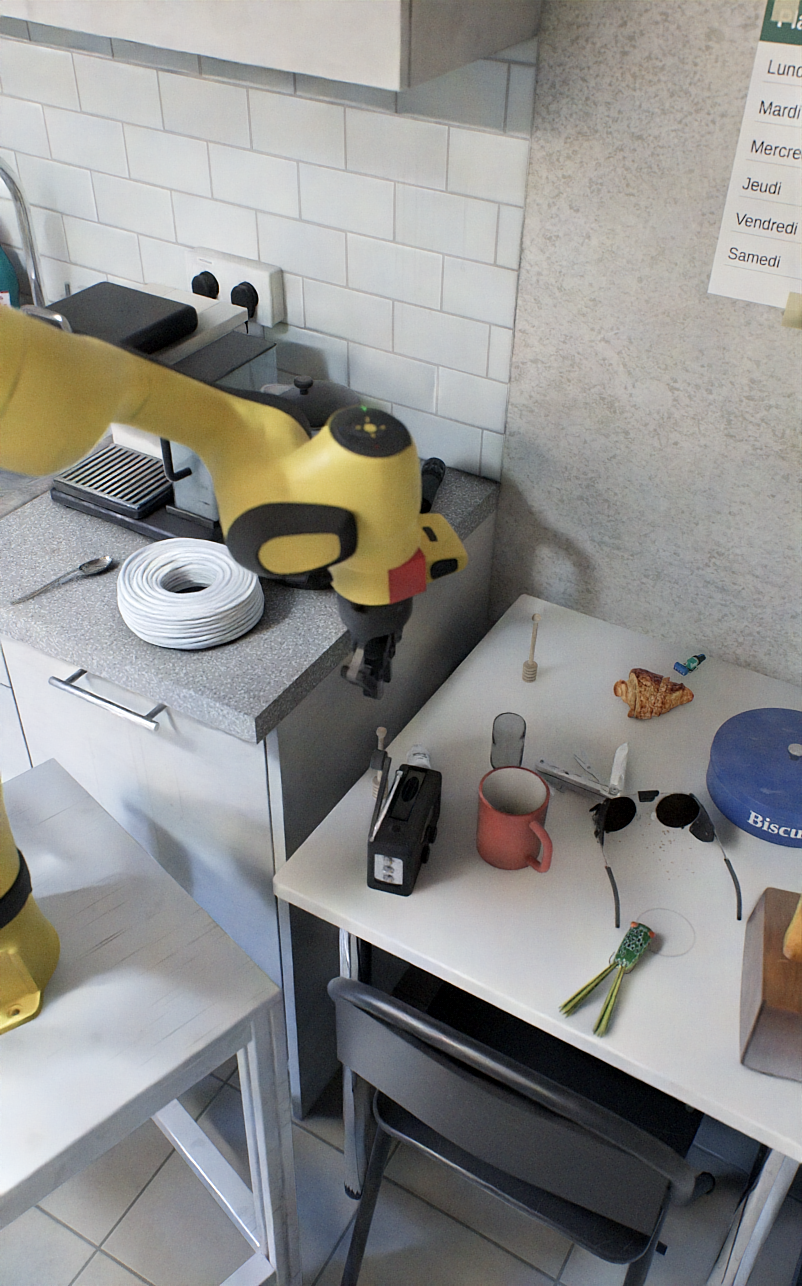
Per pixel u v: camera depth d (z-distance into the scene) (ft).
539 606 5.611
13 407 2.629
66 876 4.322
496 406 5.258
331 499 3.150
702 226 4.383
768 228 4.263
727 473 4.877
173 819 5.084
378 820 4.117
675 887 4.256
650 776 4.707
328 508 3.147
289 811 4.665
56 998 3.914
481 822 4.220
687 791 4.645
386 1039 3.810
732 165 4.217
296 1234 5.051
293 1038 5.639
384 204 4.995
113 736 4.956
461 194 4.794
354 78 3.673
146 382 3.095
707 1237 5.704
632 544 5.311
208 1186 5.432
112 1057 3.747
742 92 4.076
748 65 4.023
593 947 4.036
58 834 4.484
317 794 4.851
